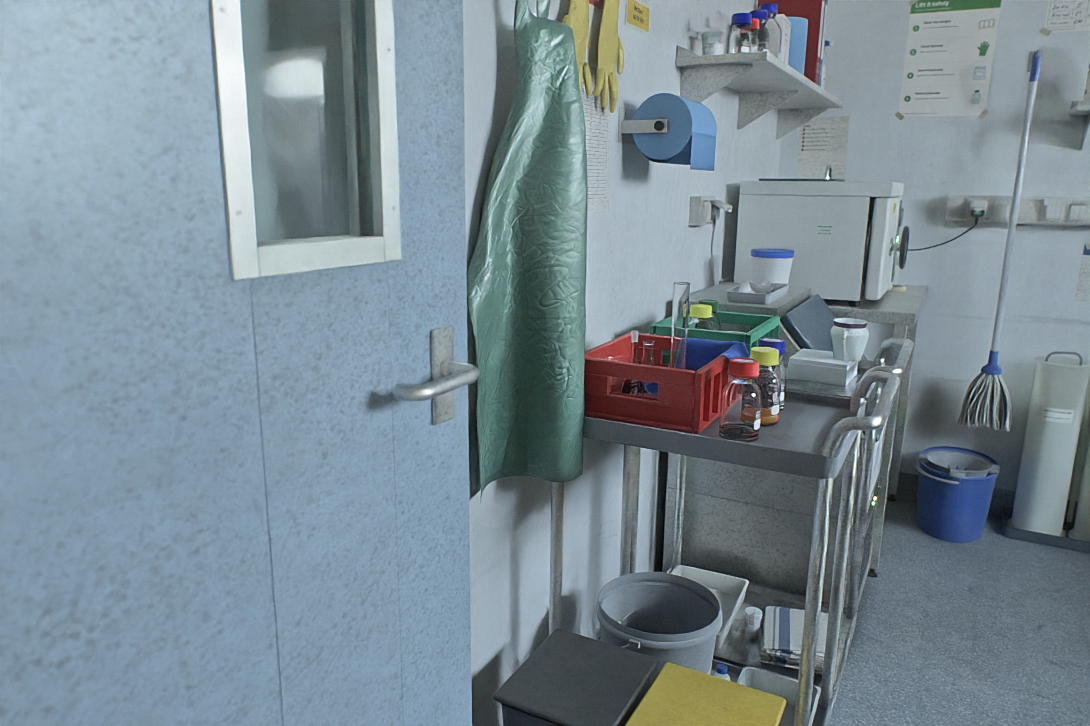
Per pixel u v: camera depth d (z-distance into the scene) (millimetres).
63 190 576
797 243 2503
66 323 590
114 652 658
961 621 2335
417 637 1057
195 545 718
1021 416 3002
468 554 1149
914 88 2958
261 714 817
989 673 2085
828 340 2200
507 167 1291
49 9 553
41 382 579
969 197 2888
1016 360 2974
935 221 3013
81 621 628
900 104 2991
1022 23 2762
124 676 669
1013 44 2786
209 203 688
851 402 1559
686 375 1369
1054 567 2677
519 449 1438
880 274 2405
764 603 2135
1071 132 2756
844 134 3104
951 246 3003
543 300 1357
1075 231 2806
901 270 3103
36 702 604
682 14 2043
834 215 2434
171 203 656
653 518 2323
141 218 633
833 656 1678
